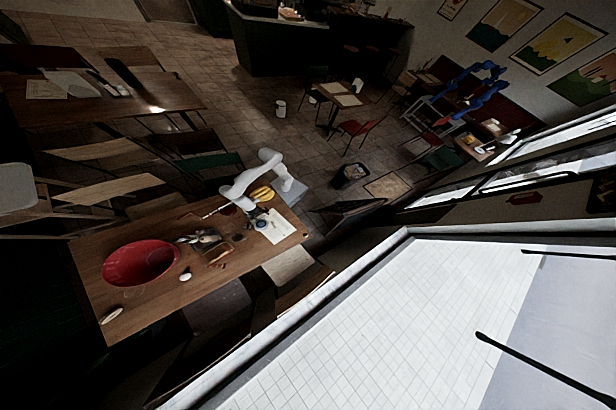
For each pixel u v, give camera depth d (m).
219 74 2.688
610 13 1.963
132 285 0.651
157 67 2.409
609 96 2.256
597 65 2.194
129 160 1.271
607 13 1.974
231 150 2.053
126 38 2.535
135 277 0.709
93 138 1.697
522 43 2.522
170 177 1.707
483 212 0.908
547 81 2.551
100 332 1.080
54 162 1.508
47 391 0.718
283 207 1.113
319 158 2.366
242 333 0.759
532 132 2.970
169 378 0.660
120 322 0.686
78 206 1.399
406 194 2.465
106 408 0.806
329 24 2.651
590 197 0.593
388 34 3.363
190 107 1.319
